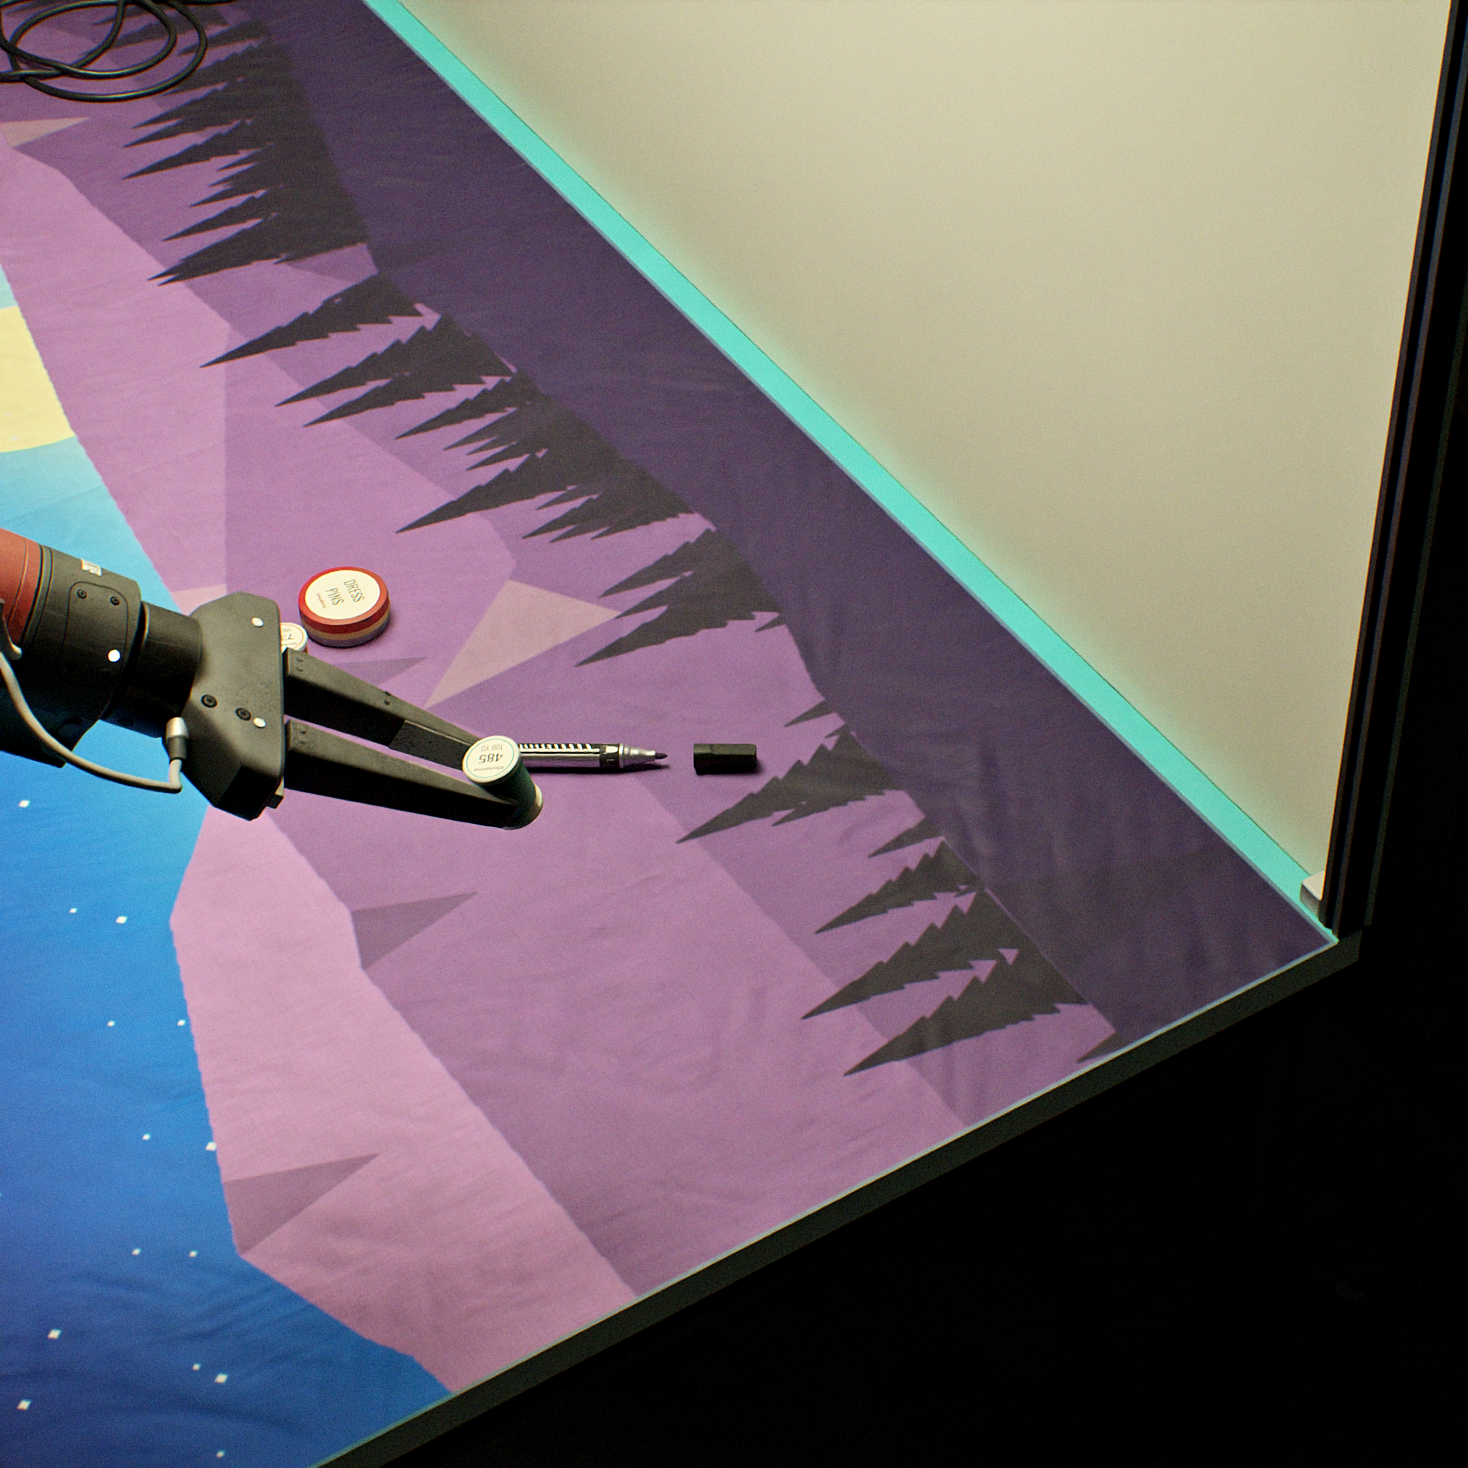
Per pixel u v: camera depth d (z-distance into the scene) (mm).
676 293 2427
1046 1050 1881
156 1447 1701
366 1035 1902
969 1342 2600
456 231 2490
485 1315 1755
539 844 2012
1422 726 2314
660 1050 1888
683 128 2339
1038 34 1870
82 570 1568
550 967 1937
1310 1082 2046
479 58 2626
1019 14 1879
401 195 2527
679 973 1931
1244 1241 2132
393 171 2551
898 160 2076
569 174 2544
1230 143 1744
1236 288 1794
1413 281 1617
